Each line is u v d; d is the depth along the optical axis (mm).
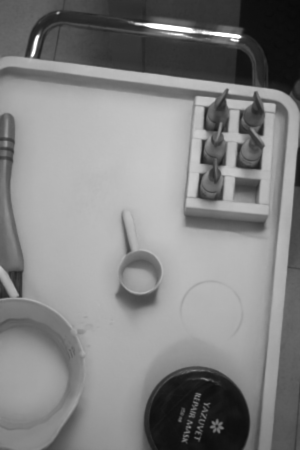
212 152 718
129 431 705
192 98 788
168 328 729
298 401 1460
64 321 668
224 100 711
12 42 1647
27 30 1654
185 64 1637
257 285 740
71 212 758
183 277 742
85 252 748
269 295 734
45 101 788
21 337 721
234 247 750
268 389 700
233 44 796
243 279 742
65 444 702
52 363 715
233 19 1664
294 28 1650
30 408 705
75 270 743
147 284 738
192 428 644
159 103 788
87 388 715
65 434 704
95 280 741
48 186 764
